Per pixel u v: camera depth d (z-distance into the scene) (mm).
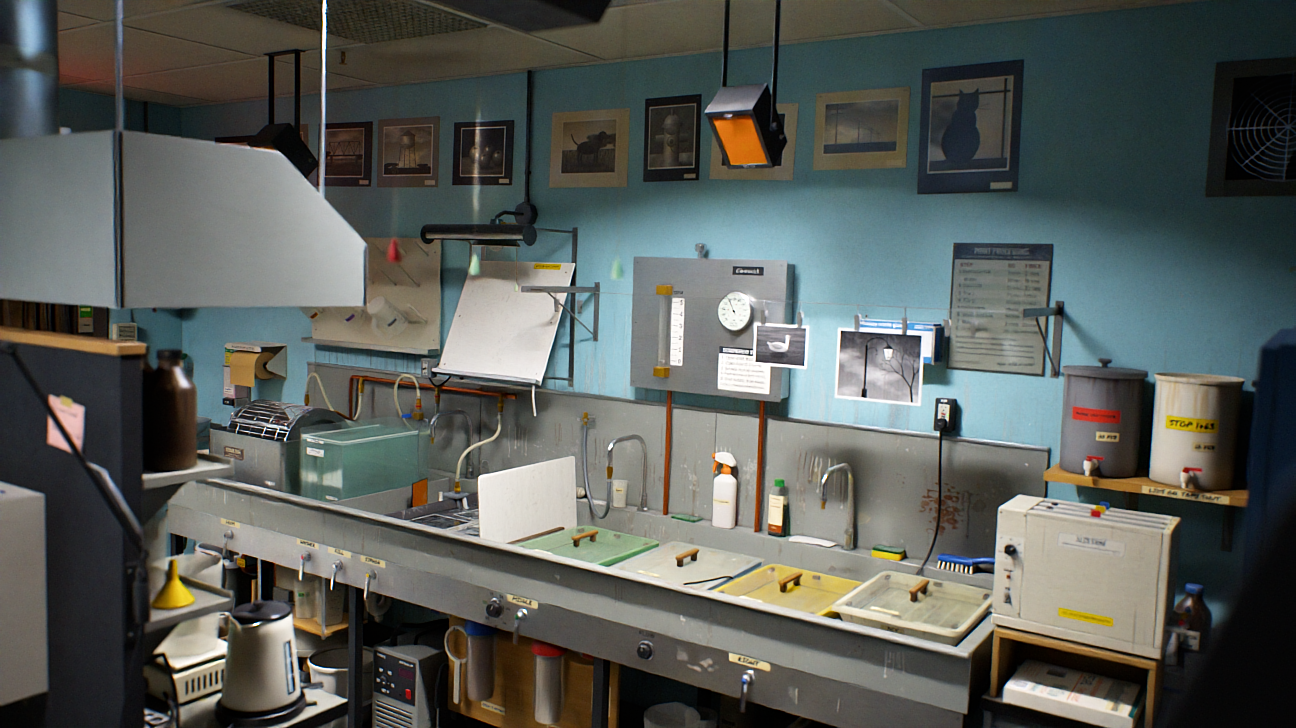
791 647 2733
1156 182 2843
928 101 3182
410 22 3267
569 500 3825
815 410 3453
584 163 3926
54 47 2367
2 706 2036
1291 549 277
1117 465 2743
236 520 4074
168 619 1842
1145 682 2493
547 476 3714
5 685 1863
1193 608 2711
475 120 4230
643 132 3775
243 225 1907
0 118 2261
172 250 1793
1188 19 2779
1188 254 2809
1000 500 3117
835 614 3013
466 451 4067
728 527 3585
